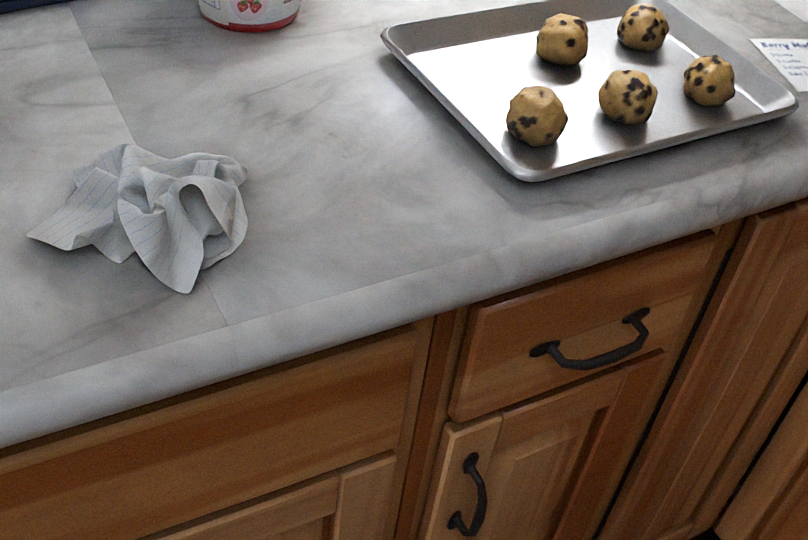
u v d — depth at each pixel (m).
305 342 0.616
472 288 0.666
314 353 0.677
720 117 0.844
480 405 0.819
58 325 0.584
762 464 1.303
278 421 0.692
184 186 0.631
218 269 0.635
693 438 1.146
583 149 0.781
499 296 0.740
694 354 0.981
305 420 0.708
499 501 0.982
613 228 0.716
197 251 0.619
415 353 0.756
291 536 0.831
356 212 0.693
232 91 0.792
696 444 1.154
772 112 0.818
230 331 0.597
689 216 0.747
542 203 0.724
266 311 0.612
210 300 0.614
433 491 0.906
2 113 0.740
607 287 0.789
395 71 0.841
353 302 0.629
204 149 0.730
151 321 0.595
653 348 0.909
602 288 0.786
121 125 0.742
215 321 0.601
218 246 0.644
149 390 0.575
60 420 0.553
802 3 1.060
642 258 0.793
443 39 0.878
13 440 0.546
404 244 0.673
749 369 1.075
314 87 0.809
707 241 0.823
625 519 1.208
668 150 0.797
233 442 0.683
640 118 0.803
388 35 0.840
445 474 0.876
